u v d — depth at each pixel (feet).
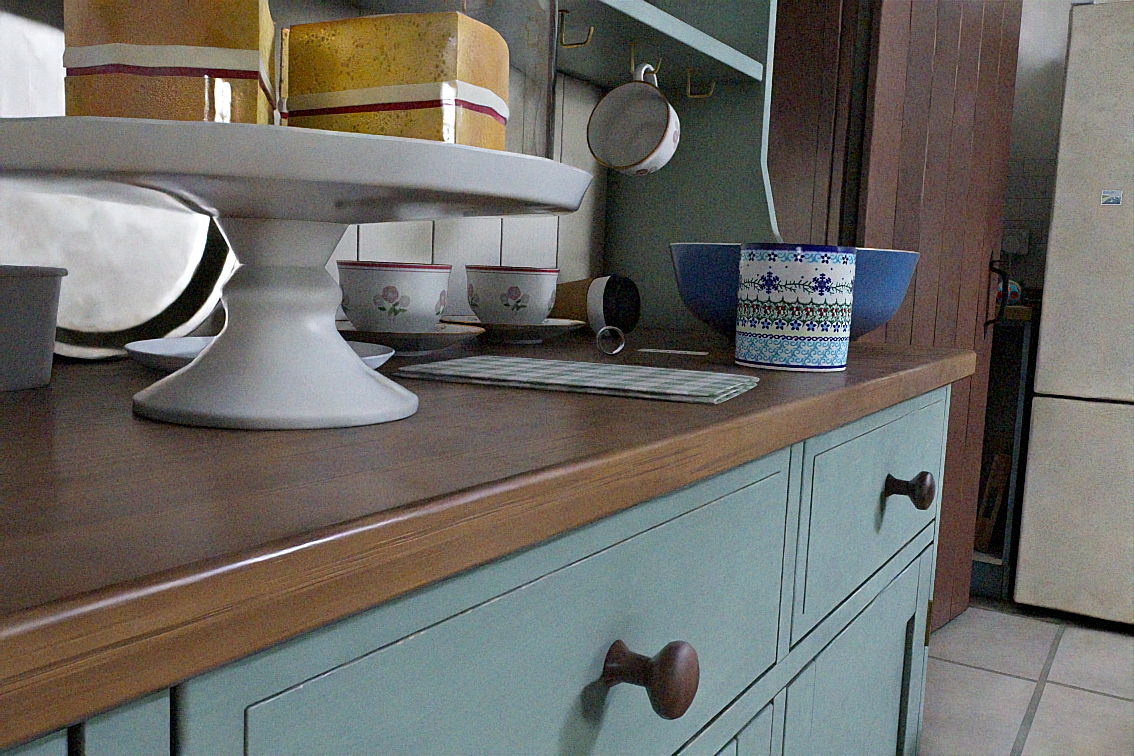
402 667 1.074
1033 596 9.736
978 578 10.452
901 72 7.375
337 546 0.880
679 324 4.070
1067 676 8.382
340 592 0.889
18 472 1.041
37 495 0.949
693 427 1.543
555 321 3.251
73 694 0.676
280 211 1.357
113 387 1.702
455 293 3.391
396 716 1.073
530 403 1.721
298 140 1.076
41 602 0.666
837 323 2.495
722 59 3.480
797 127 7.388
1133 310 9.112
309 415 1.367
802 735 2.406
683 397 1.821
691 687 1.440
